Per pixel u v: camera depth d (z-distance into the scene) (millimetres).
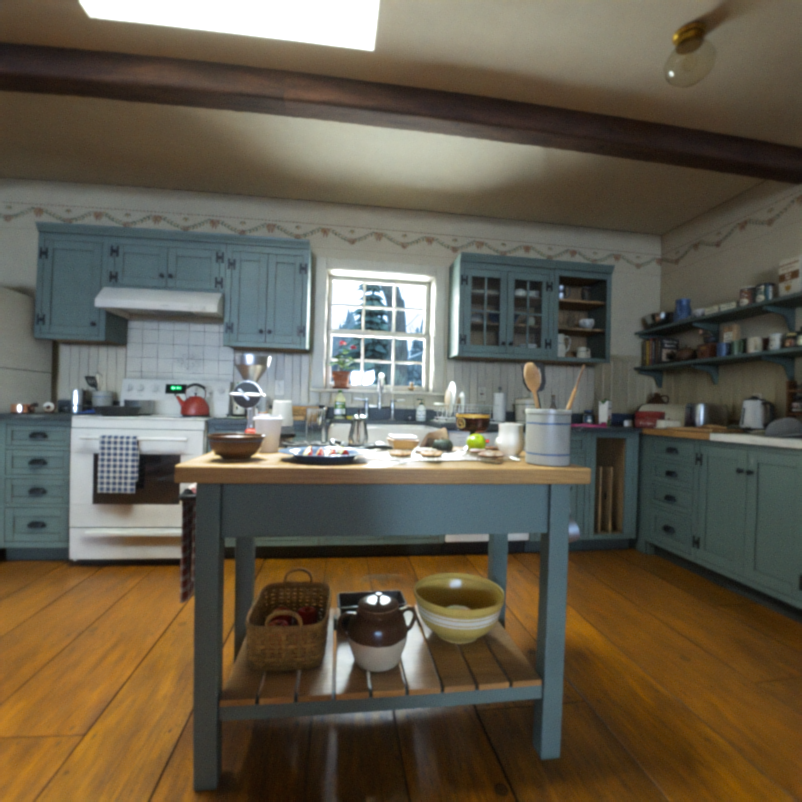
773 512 2178
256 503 1133
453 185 3114
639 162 2731
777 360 2634
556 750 1241
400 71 2044
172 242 2949
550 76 2043
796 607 2098
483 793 1121
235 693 1140
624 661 1749
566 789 1136
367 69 2035
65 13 1730
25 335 2771
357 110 2130
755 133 2384
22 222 3098
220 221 3302
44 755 1180
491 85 2118
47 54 1897
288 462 1166
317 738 1301
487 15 1726
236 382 3311
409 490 1192
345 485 1166
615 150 2391
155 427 2609
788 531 2097
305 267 3077
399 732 1336
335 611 2130
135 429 2626
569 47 1869
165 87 1984
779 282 2606
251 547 1550
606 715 1429
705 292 3356
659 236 3845
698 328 3419
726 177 2852
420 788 1133
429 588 1601
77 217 3154
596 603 2286
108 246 2889
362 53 1939
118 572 2506
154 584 2363
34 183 3109
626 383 3795
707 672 1672
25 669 1561
